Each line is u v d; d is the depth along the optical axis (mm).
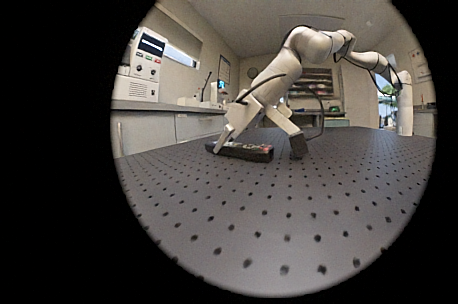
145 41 208
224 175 154
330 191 107
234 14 1112
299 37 184
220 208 84
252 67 2454
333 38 207
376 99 2038
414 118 607
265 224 70
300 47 196
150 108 278
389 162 129
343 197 90
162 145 352
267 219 76
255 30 1551
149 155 169
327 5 906
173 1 436
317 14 1119
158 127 335
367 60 311
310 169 173
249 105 197
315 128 836
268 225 69
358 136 403
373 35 1148
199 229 52
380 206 57
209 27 1193
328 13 1049
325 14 1084
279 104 244
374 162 148
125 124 163
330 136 461
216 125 856
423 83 536
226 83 1954
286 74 194
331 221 64
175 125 445
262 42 1935
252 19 1277
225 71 1886
